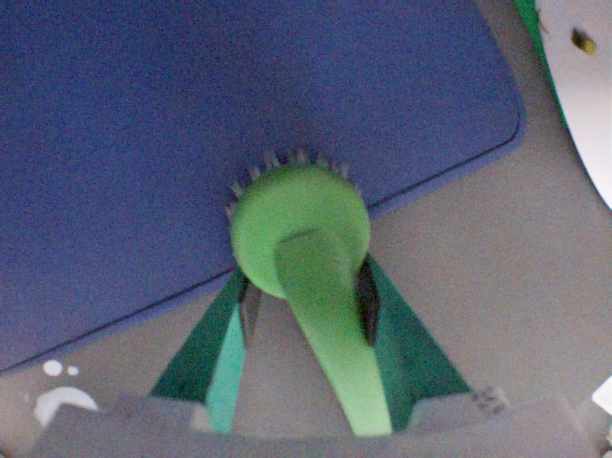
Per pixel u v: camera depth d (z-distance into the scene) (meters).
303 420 0.149
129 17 0.119
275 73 0.127
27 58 0.116
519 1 0.127
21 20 0.111
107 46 0.120
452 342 0.149
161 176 0.130
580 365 0.160
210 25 0.123
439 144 0.135
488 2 0.129
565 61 0.115
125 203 0.130
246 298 0.098
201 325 0.082
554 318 0.153
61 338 0.135
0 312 0.131
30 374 0.139
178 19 0.121
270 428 0.149
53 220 0.128
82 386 0.142
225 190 0.132
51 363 0.138
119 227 0.131
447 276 0.144
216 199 0.132
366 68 0.129
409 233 0.141
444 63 0.130
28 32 0.113
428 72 0.131
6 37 0.112
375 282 0.102
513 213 0.143
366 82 0.130
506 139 0.136
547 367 0.157
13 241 0.128
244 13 0.123
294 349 0.144
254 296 0.112
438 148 0.135
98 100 0.123
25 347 0.135
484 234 0.143
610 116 0.100
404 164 0.135
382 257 0.141
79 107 0.123
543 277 0.148
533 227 0.144
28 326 0.133
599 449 1.465
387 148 0.134
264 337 0.143
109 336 0.137
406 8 0.126
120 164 0.128
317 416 0.150
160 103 0.126
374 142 0.133
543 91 0.136
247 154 0.131
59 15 0.114
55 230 0.129
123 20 0.119
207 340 0.076
